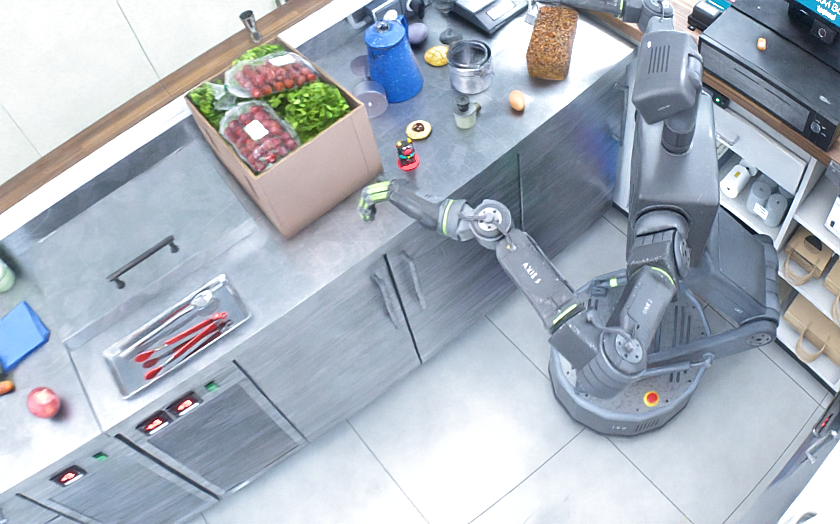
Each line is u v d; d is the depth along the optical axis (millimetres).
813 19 1374
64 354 1551
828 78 1293
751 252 1418
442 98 1806
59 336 1592
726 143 1615
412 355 2010
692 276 1354
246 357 1543
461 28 1977
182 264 1595
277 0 3053
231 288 1551
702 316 1795
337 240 1587
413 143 1727
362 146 1598
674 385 1684
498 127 1687
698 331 1767
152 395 1421
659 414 1649
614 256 2296
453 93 1808
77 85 2695
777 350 1833
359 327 1740
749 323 1377
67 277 1651
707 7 1614
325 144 1525
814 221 1459
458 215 1055
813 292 1562
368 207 1123
